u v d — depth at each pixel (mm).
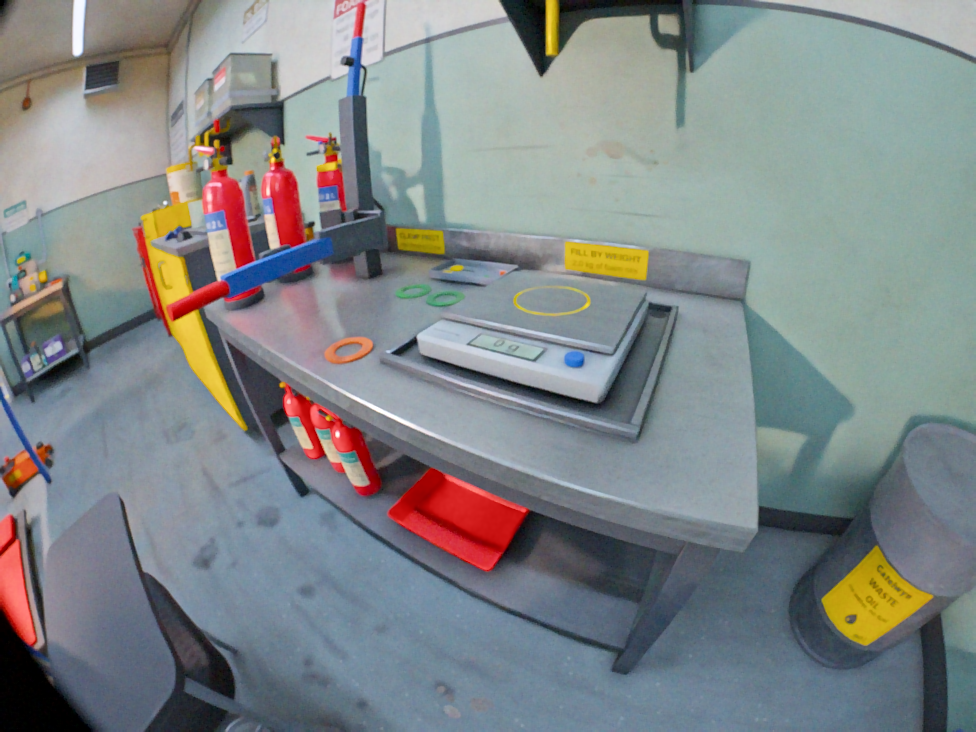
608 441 370
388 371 485
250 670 400
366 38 872
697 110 648
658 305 686
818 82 521
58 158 946
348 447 764
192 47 1435
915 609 319
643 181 752
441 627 682
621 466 336
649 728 433
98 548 143
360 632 621
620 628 549
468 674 568
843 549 564
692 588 341
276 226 793
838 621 471
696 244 755
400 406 415
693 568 326
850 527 596
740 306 714
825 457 787
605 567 690
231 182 606
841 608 476
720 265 737
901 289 582
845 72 486
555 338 468
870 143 518
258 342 545
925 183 485
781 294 713
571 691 540
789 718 367
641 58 648
